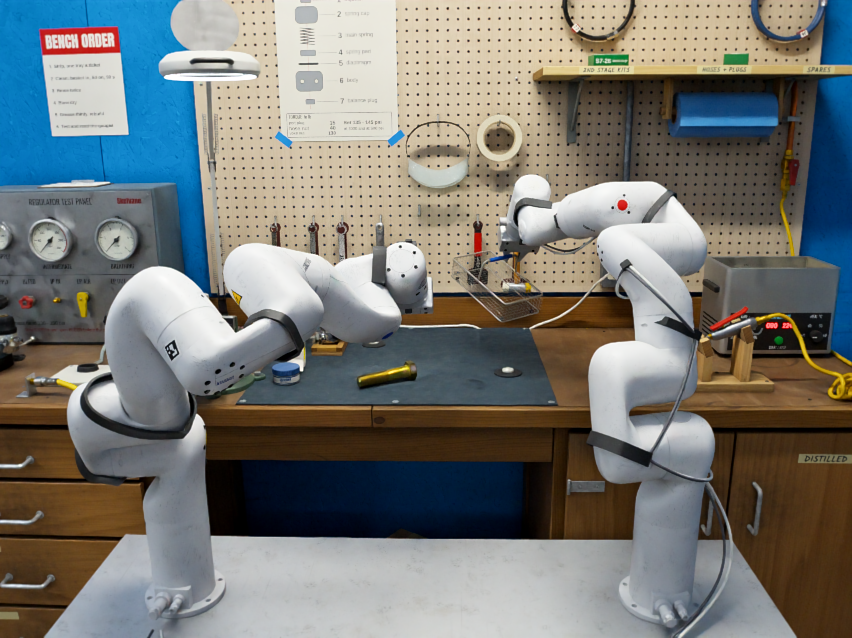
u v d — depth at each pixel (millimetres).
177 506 1075
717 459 1431
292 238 1931
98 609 1124
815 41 1758
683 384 1016
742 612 1100
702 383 1480
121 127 1897
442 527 2164
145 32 1836
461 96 1823
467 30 1808
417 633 1068
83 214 1774
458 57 1800
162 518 1075
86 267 1808
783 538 1471
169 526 1079
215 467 1920
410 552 1274
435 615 1107
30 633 1600
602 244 1096
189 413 1016
